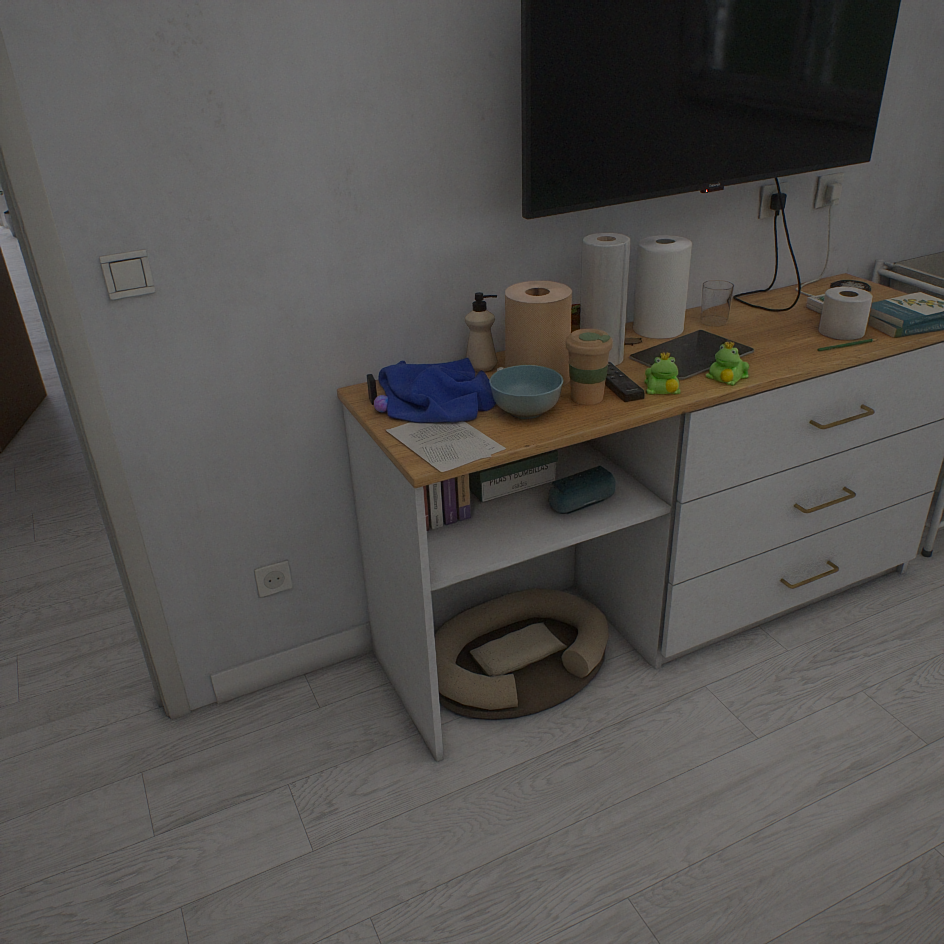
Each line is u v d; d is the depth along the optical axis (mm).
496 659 2182
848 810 1846
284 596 2138
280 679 2235
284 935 1656
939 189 2502
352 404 1852
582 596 2494
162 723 2135
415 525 1674
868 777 1916
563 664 2197
